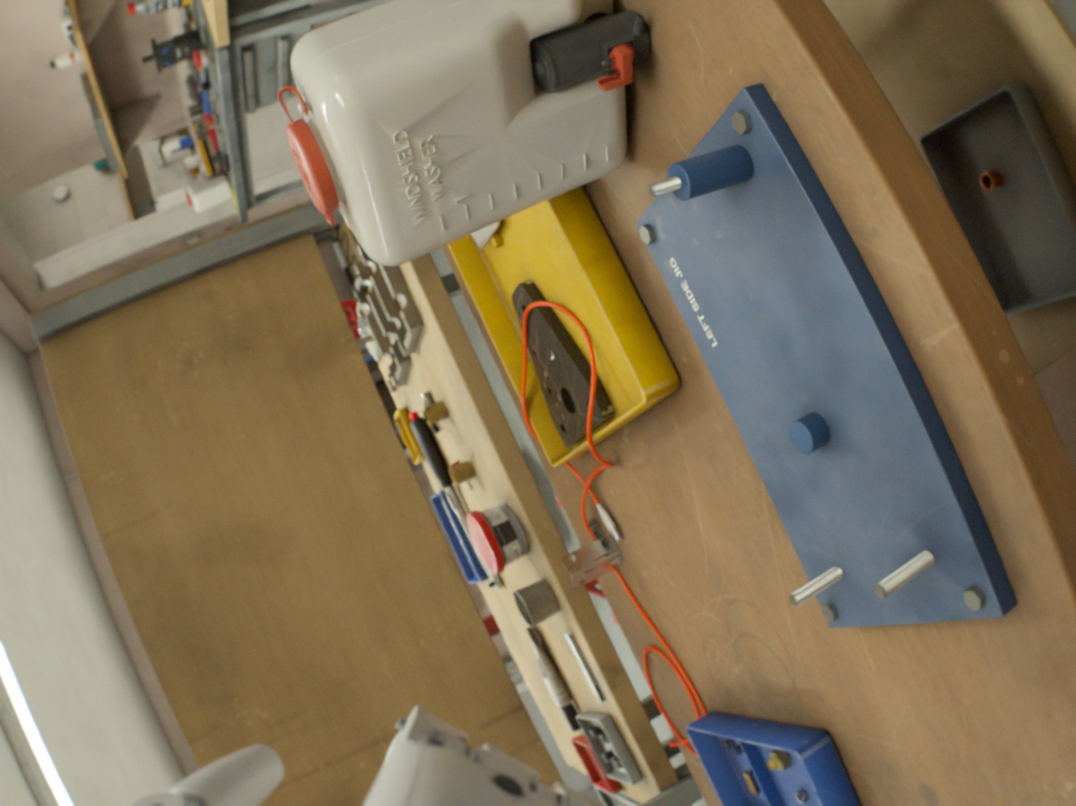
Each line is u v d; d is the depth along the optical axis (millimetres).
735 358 466
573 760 1378
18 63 2481
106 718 3420
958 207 794
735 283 438
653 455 638
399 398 1472
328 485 971
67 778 2561
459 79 394
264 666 899
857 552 427
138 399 931
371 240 444
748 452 514
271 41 2433
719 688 692
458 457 1229
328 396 996
